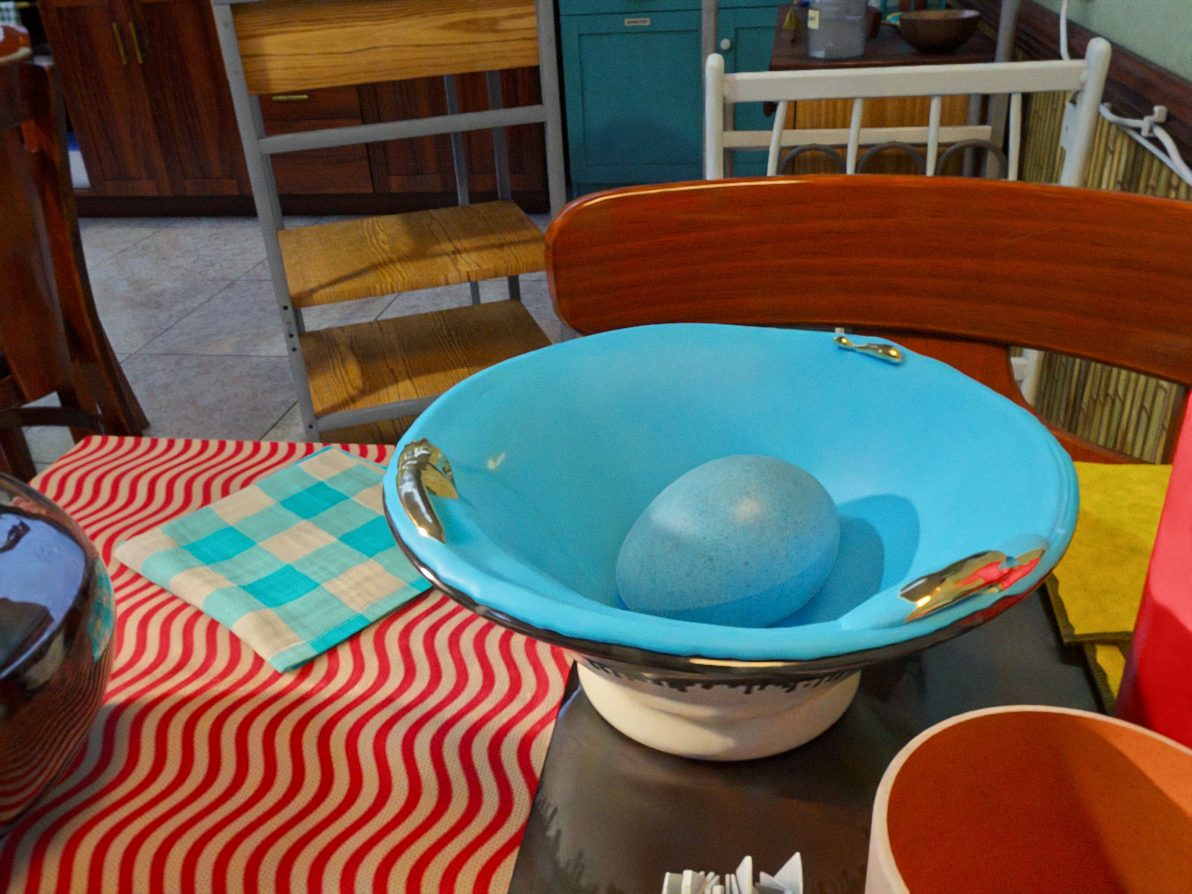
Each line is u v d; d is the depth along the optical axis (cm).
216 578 42.0
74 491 50.7
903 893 19.0
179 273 342.6
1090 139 95.0
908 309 61.3
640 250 62.0
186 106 378.7
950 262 59.6
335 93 366.1
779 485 33.2
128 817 32.0
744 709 30.3
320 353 206.2
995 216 57.8
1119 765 22.8
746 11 343.1
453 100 258.8
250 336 287.6
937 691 36.5
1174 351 53.5
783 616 33.9
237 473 51.4
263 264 346.0
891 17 171.3
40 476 52.3
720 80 96.1
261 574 42.6
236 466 52.1
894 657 23.8
